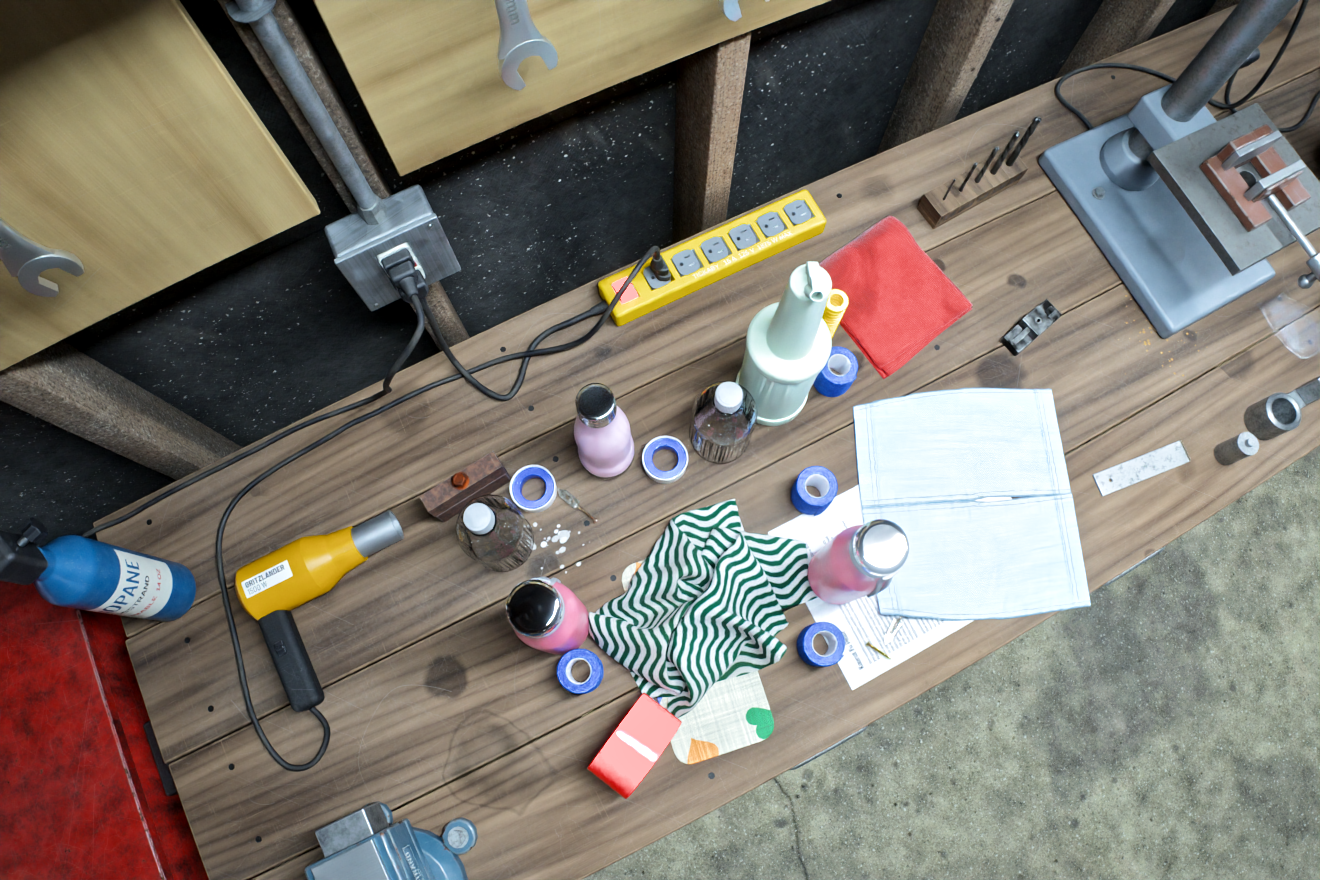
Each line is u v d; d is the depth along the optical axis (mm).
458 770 917
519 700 939
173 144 578
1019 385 1046
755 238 1062
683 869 1702
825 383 1007
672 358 1055
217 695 937
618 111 975
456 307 1205
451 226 1021
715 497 1005
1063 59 1396
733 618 906
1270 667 1810
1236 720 1778
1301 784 1735
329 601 969
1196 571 1875
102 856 879
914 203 1119
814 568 927
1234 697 1792
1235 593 1859
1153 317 1057
